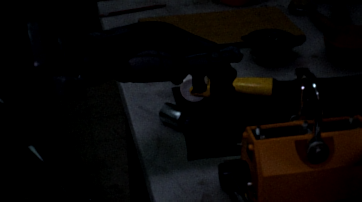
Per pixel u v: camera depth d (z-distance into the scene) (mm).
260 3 1500
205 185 833
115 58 571
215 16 1377
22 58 507
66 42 547
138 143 932
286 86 1050
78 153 2399
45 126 1741
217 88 689
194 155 898
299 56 1215
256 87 1033
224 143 927
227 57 622
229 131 958
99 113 2684
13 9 533
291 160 762
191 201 802
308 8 1430
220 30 1301
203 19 1363
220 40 1252
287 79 1123
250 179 797
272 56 1159
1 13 515
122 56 575
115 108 2724
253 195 726
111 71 573
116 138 2497
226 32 1291
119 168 2305
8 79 516
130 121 1010
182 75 597
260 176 754
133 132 981
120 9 1468
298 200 781
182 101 1048
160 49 594
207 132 956
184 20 1358
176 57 599
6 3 527
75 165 1871
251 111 1014
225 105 1034
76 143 2465
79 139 2492
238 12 1402
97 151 2411
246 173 788
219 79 670
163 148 917
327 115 1001
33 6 3948
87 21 3451
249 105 1033
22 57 508
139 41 585
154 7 1469
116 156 2378
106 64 568
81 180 1910
